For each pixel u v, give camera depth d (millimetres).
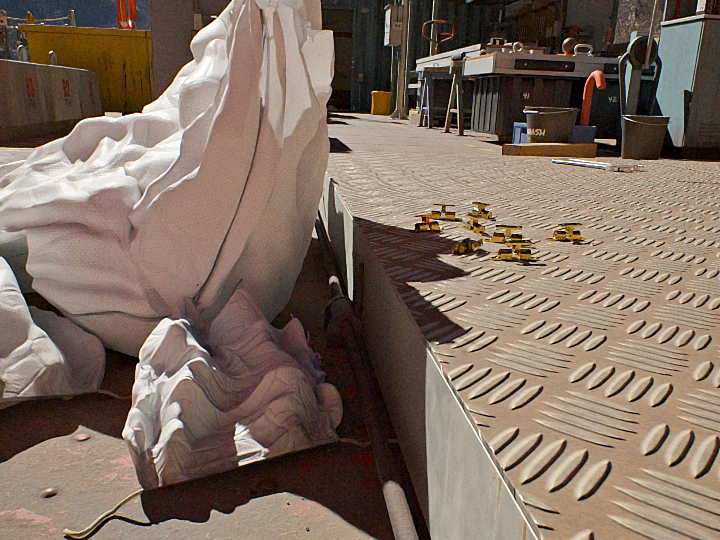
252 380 534
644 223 889
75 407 587
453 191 1129
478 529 311
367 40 13677
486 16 13822
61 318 671
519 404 338
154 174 652
